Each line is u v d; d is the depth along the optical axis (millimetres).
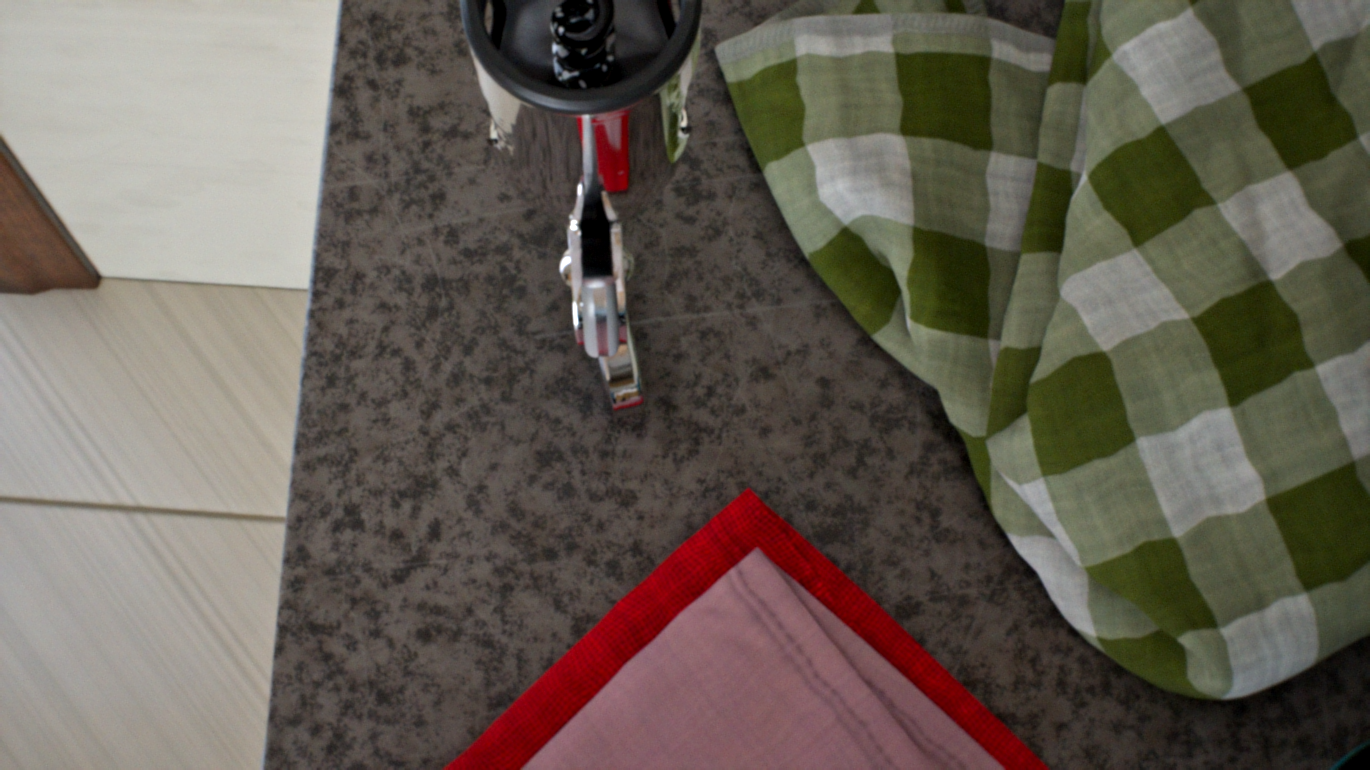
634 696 523
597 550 540
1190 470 518
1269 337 519
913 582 539
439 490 543
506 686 533
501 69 384
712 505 543
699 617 527
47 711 1424
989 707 533
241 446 1463
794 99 546
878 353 551
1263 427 519
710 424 547
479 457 544
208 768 1418
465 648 535
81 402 1467
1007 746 529
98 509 1453
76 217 1372
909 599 538
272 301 1483
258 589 1443
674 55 385
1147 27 548
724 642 527
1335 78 550
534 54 446
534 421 546
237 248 1412
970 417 535
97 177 1300
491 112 405
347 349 550
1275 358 519
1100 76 549
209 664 1432
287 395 1470
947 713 530
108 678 1430
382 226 556
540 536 541
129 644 1434
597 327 381
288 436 1464
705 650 526
